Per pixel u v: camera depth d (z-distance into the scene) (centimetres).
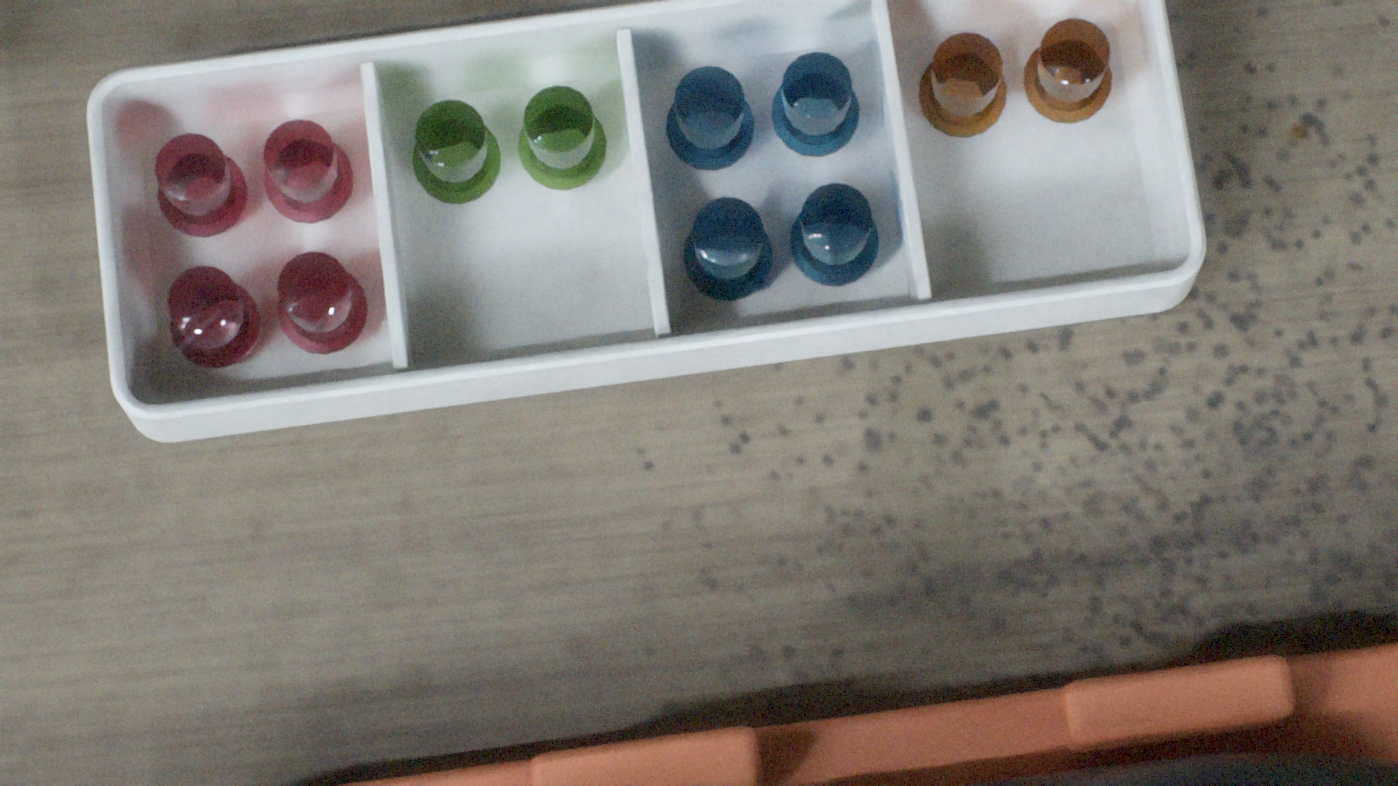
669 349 46.3
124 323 46.8
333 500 47.4
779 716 46.6
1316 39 49.0
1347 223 48.3
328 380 47.6
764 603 47.0
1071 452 47.5
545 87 48.7
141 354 47.6
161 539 47.3
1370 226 48.3
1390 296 48.0
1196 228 46.6
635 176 47.1
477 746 46.5
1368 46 49.0
